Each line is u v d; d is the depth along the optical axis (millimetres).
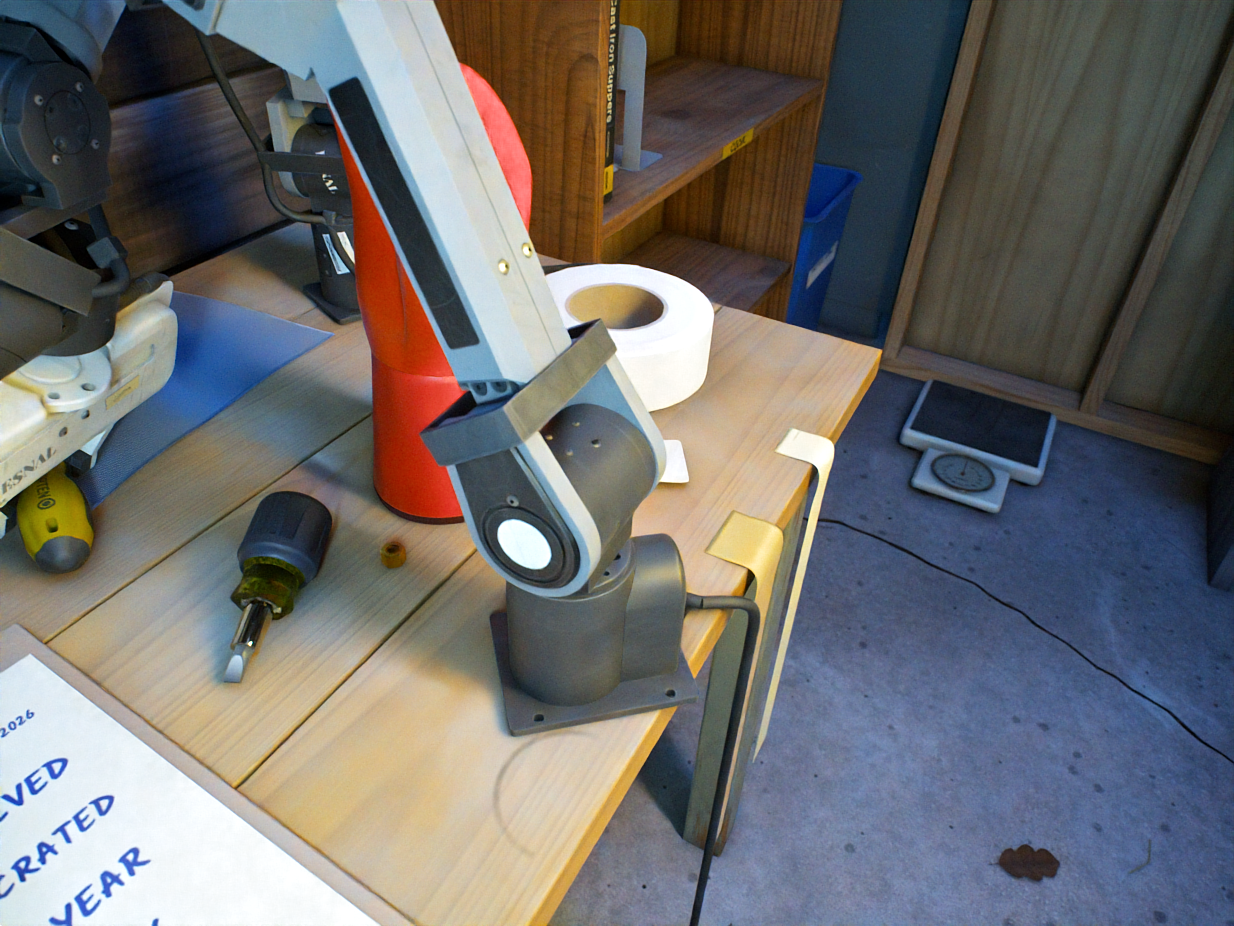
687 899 1138
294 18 301
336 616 500
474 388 369
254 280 827
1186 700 1441
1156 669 1491
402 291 457
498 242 344
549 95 876
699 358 689
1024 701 1423
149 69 859
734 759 725
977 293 2126
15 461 476
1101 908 1154
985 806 1267
